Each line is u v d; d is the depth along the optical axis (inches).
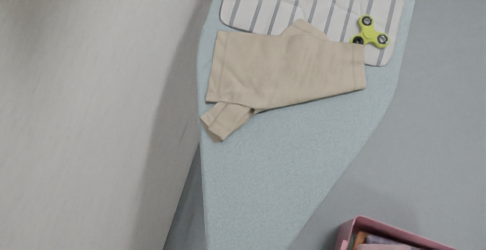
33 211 17.78
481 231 57.56
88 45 18.36
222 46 27.10
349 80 26.22
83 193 22.54
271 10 27.84
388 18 27.72
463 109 62.36
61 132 18.22
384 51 27.07
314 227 57.60
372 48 27.11
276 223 24.16
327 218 57.94
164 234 50.67
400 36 27.45
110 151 24.73
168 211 48.90
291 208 24.40
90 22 17.95
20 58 13.99
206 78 26.59
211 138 25.52
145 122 29.94
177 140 42.47
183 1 30.58
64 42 16.38
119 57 22.07
